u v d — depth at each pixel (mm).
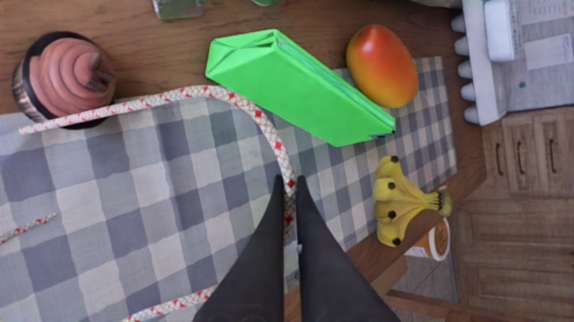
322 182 603
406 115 810
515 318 1102
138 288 388
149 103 226
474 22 977
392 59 619
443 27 978
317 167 596
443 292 2875
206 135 455
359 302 100
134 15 400
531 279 2652
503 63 2385
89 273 356
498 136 2587
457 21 1000
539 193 2527
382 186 631
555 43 2229
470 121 1046
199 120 449
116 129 380
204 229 446
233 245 475
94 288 358
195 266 436
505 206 2648
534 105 2345
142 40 405
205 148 453
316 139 597
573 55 2198
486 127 2614
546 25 2236
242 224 486
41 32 338
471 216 2783
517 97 2382
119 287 375
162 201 411
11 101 320
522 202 2589
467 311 1154
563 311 2586
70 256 345
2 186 312
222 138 471
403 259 1174
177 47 434
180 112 432
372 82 630
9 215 314
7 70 319
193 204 438
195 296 216
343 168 643
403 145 794
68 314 341
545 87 2298
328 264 117
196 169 443
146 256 396
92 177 362
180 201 426
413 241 806
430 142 886
